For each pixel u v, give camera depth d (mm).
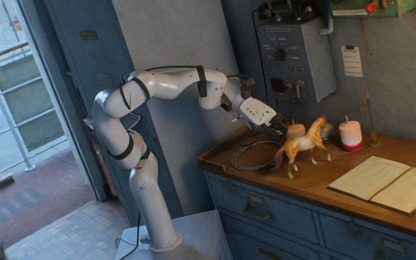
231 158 2120
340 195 1674
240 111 1934
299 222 1842
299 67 1954
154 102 2148
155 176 1928
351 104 2011
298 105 2233
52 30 3797
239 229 2175
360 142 1901
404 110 1842
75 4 2215
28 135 5270
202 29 2235
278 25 1943
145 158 1988
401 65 1772
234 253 2298
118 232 3708
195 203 2344
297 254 1937
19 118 5197
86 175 4165
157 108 2160
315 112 2176
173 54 2169
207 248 1934
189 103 2250
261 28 2015
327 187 1730
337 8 1724
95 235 3756
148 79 1776
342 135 1899
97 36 2193
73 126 3984
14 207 4553
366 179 1697
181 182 2283
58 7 2352
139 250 2043
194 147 2298
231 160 2093
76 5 2212
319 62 1943
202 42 2245
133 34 2050
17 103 5170
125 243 2116
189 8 2183
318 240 1808
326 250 1796
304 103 2201
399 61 1771
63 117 3978
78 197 4393
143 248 2048
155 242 1994
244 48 2333
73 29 2336
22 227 4174
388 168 1722
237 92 1961
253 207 2022
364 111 1979
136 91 1765
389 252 1570
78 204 4275
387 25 1746
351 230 1654
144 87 1764
